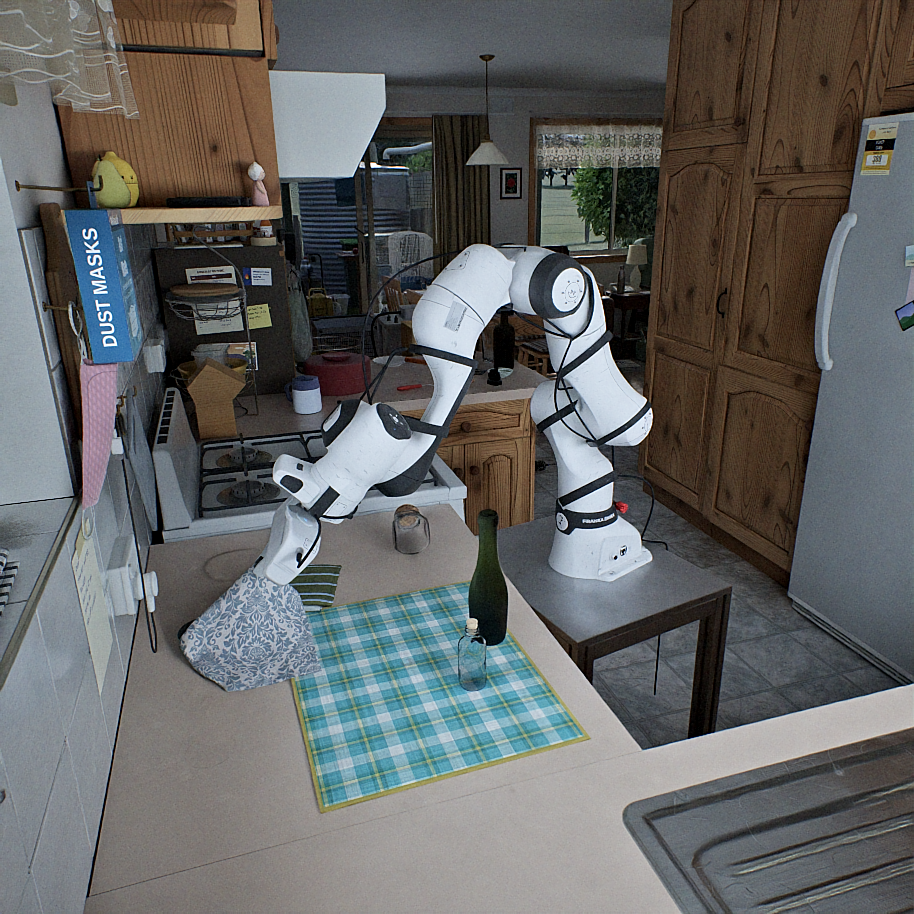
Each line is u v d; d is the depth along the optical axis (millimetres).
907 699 1002
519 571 1543
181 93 1133
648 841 785
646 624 1382
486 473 2704
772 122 2735
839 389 2474
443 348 1150
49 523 832
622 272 6938
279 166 1232
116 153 1133
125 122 1124
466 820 819
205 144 1164
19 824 577
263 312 2481
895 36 2233
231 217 1079
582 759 902
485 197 6884
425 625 1180
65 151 1148
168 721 982
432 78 6078
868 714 974
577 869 759
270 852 785
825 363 2495
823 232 2566
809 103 2563
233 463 1865
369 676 1058
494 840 793
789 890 741
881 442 2341
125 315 839
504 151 6931
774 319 2837
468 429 2579
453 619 1195
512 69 5703
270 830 811
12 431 863
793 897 729
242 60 1144
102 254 813
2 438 862
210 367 2049
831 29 2447
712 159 3075
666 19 4139
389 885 745
